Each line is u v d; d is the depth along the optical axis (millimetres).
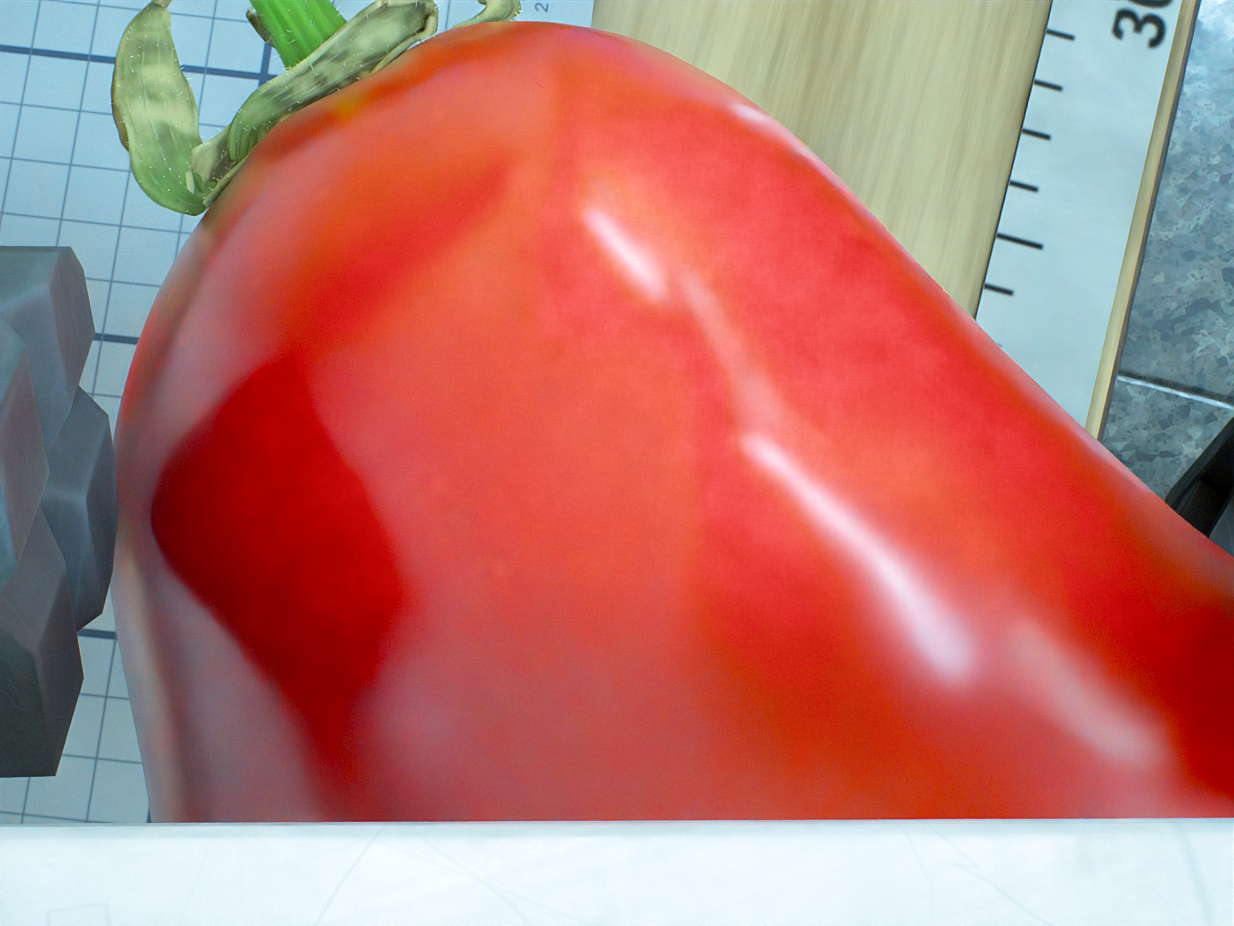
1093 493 122
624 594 111
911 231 466
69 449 120
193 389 124
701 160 124
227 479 121
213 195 136
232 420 121
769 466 113
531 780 110
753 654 110
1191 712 111
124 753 430
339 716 115
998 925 68
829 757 108
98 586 122
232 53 467
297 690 117
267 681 118
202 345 124
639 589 111
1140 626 114
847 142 470
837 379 117
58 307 115
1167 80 477
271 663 118
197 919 69
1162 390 1419
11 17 467
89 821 426
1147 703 111
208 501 122
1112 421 1413
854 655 110
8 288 113
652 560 111
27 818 426
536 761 110
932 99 474
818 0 478
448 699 112
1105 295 463
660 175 122
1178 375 1422
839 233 127
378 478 117
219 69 466
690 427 113
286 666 118
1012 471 119
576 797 109
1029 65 476
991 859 71
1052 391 457
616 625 111
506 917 69
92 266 454
